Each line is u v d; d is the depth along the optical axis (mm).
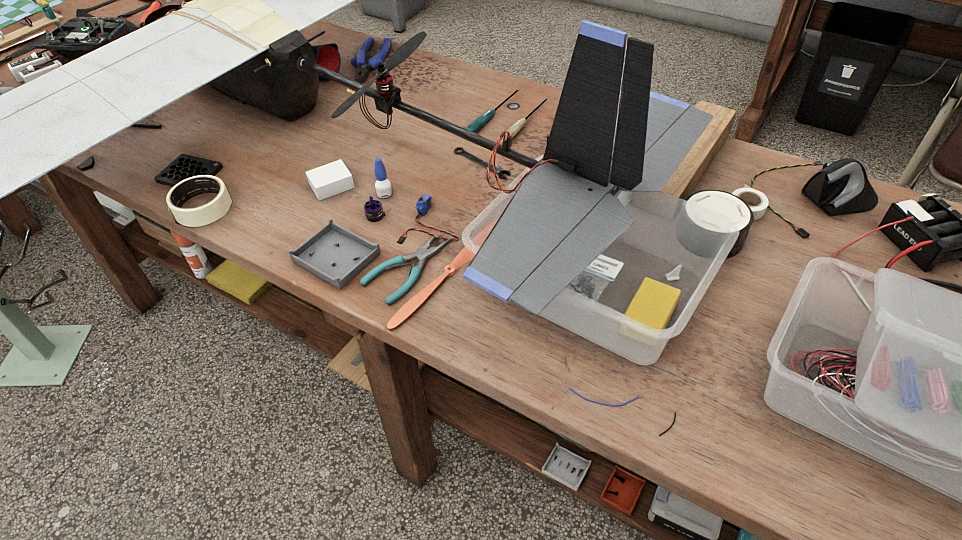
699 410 726
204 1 1119
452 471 1443
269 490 1428
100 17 1404
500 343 802
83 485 1453
